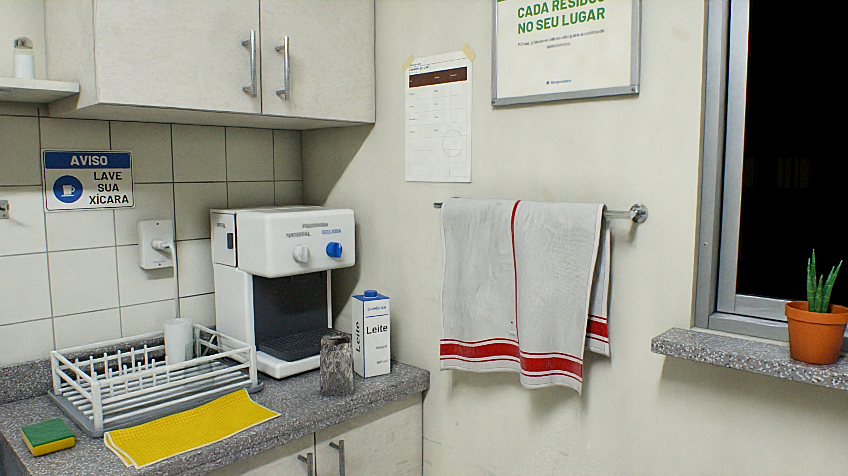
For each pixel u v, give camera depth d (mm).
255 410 1212
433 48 1377
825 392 885
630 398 1111
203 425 1137
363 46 1478
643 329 1083
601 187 1118
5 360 1240
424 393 1493
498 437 1339
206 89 1187
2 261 1224
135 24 1074
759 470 960
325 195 1705
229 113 1248
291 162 1742
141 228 1407
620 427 1130
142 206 1434
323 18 1382
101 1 1027
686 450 1043
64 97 1178
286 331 1541
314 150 1723
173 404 1193
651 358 1076
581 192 1147
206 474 1068
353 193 1618
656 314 1064
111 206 1378
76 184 1318
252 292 1460
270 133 1682
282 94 1318
